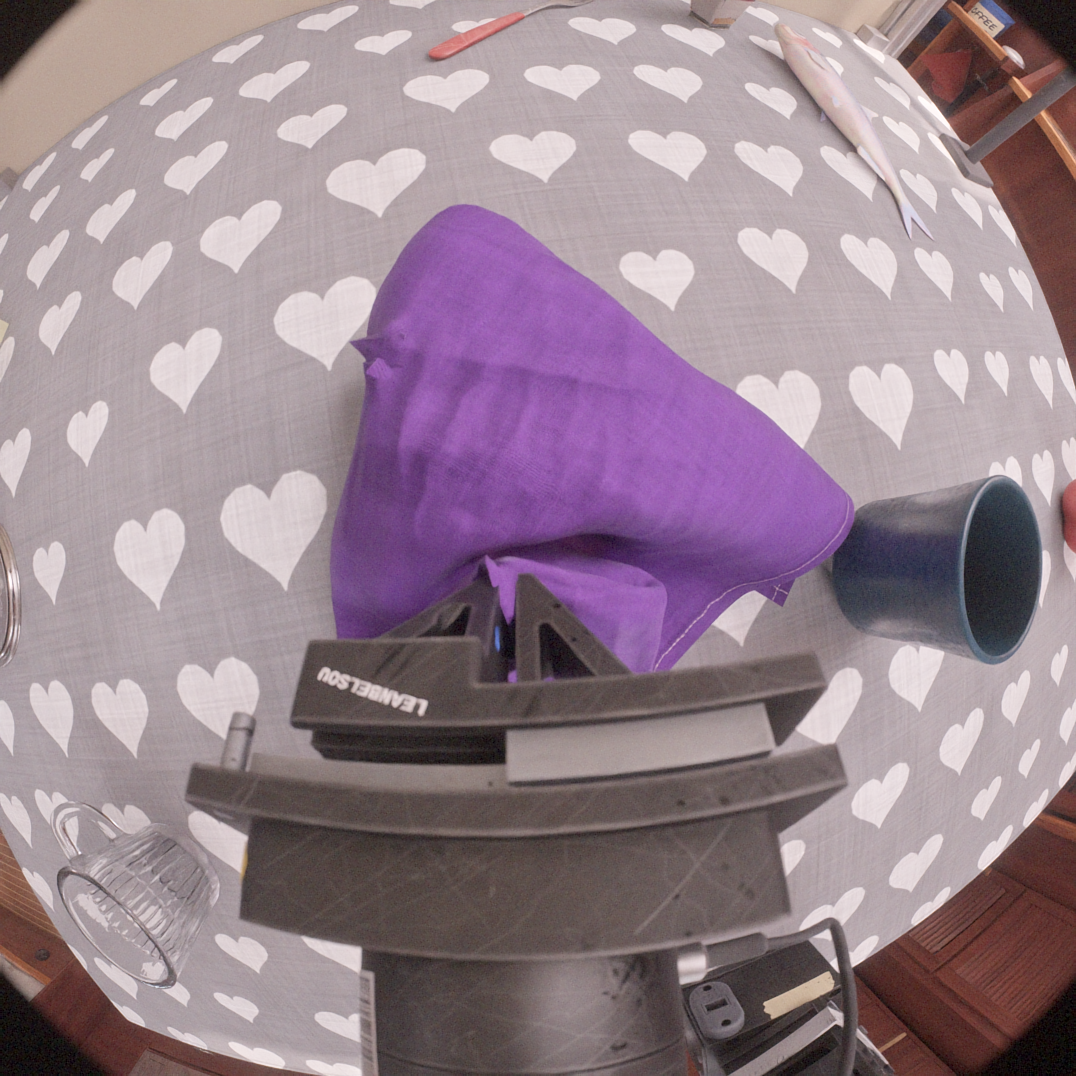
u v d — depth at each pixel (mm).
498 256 144
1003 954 460
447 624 107
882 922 241
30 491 206
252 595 220
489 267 143
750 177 258
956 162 289
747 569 222
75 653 206
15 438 206
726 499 173
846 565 219
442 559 150
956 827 250
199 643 216
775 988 191
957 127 486
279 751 217
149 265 221
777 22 283
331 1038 201
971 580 193
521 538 145
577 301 146
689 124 257
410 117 240
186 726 212
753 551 204
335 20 241
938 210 278
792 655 75
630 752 69
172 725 211
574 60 254
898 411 257
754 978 207
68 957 616
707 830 60
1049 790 266
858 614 216
